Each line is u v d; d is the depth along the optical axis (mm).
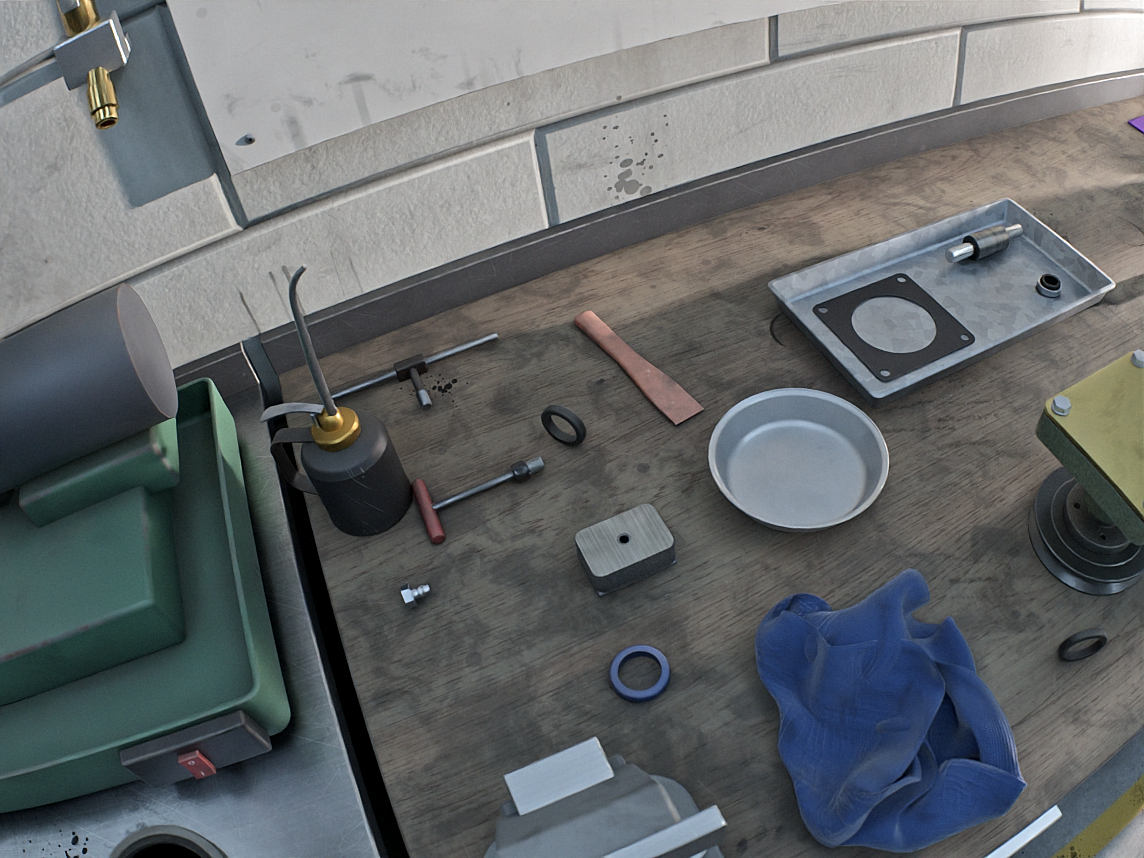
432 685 620
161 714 585
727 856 505
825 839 482
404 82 729
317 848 536
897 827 473
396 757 582
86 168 667
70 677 601
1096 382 563
